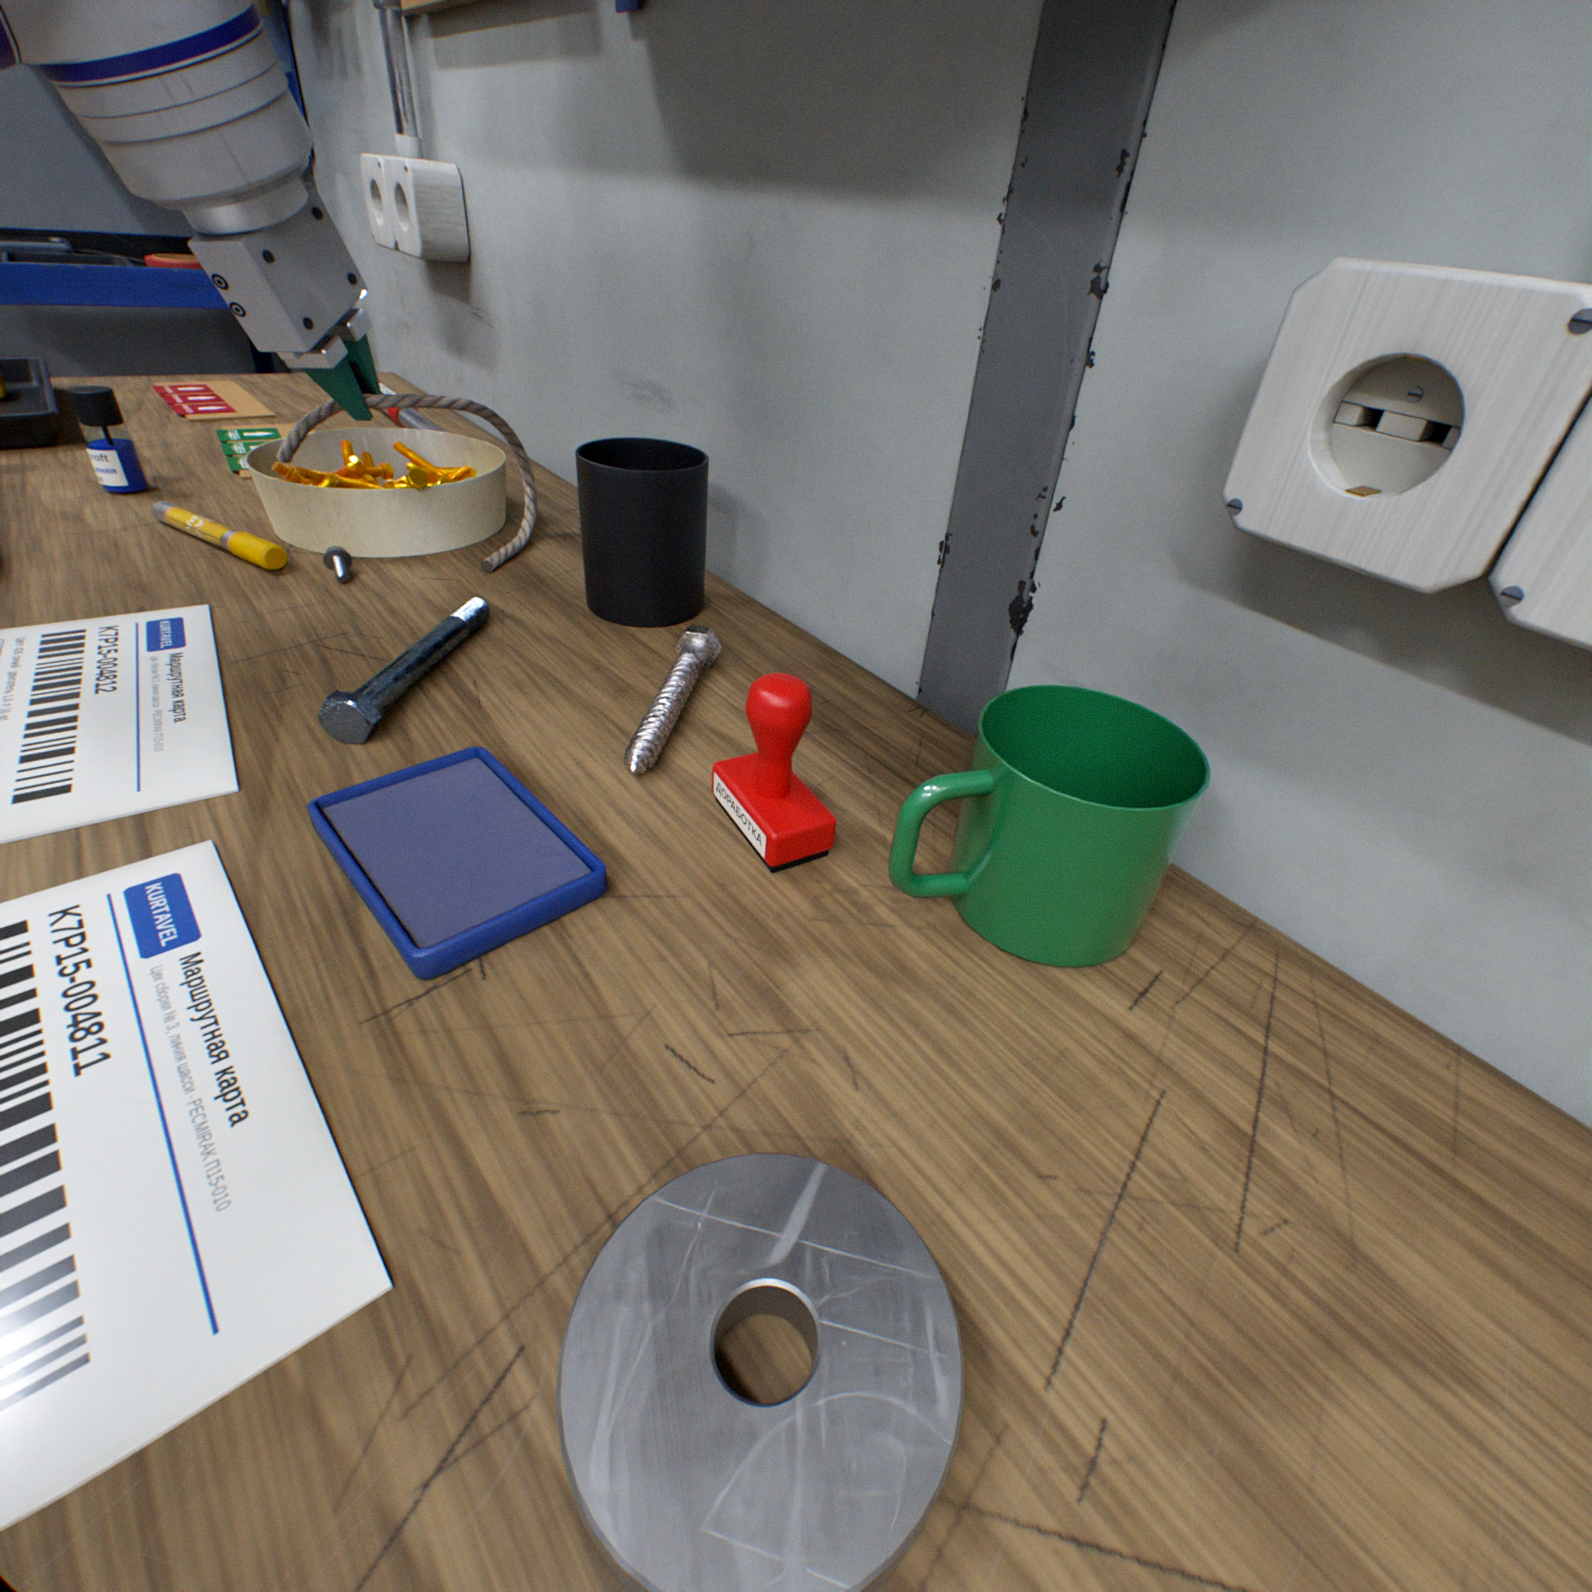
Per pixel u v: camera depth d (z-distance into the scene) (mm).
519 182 694
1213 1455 193
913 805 291
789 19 421
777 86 441
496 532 641
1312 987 323
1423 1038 307
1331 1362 212
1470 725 283
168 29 353
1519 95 229
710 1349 185
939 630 464
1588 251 228
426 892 302
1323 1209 247
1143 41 297
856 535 497
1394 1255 237
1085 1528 179
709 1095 258
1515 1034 300
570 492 742
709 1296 194
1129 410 344
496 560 577
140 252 1322
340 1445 178
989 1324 211
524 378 801
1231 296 301
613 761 402
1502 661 270
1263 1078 284
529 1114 246
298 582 532
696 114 497
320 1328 194
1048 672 416
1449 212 248
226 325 1569
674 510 490
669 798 382
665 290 576
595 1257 199
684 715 444
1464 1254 239
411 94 782
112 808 334
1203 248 303
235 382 961
